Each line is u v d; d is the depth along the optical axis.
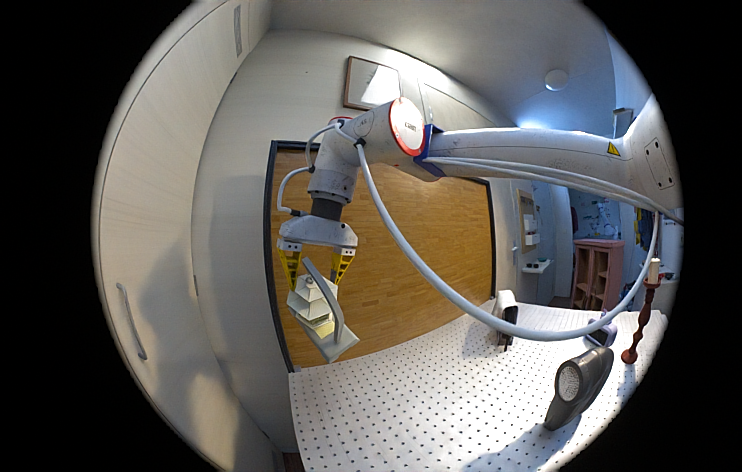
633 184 0.055
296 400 0.249
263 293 0.447
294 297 0.251
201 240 0.358
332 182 0.250
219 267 0.384
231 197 0.421
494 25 0.455
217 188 0.395
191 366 0.157
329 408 0.244
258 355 0.397
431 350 0.489
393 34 0.670
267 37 0.427
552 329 0.392
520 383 0.235
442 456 0.107
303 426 0.173
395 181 0.594
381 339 0.518
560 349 0.274
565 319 0.403
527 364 0.290
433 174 0.280
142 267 0.101
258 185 0.466
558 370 0.125
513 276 1.104
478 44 0.658
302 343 0.399
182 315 0.214
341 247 0.311
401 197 0.600
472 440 0.128
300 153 0.447
